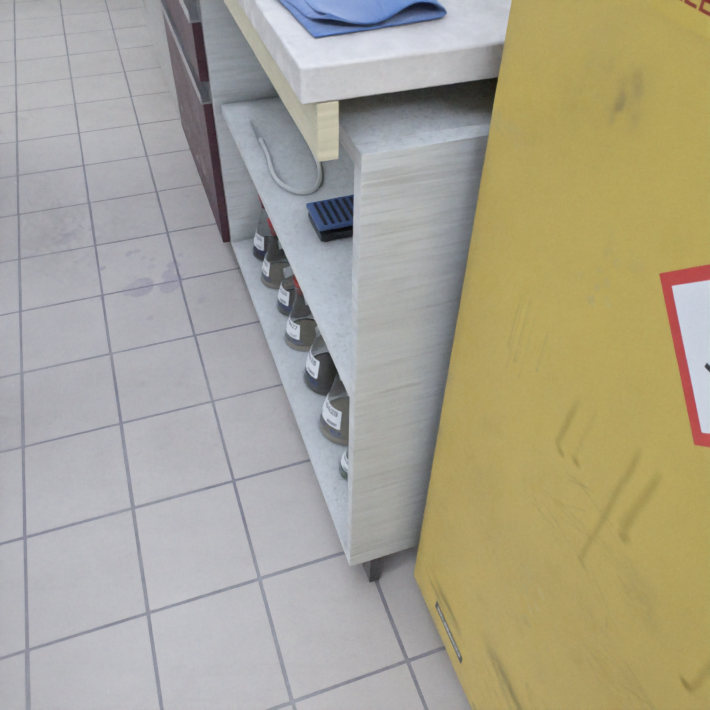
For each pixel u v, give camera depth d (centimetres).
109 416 142.3
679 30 35.8
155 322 162.0
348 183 120.7
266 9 58.8
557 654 67.0
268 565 120.0
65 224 188.3
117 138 220.8
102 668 107.6
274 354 139.1
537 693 74.0
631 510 49.7
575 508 57.3
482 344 67.4
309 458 135.9
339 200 111.6
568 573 61.1
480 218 61.8
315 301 99.1
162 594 116.1
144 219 190.5
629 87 40.2
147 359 153.7
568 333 52.3
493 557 77.3
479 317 66.7
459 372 74.6
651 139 39.5
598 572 56.1
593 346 49.6
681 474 43.6
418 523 107.0
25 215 190.8
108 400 145.3
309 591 116.9
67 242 182.7
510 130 53.7
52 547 121.7
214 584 117.5
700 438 41.1
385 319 72.7
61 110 233.1
